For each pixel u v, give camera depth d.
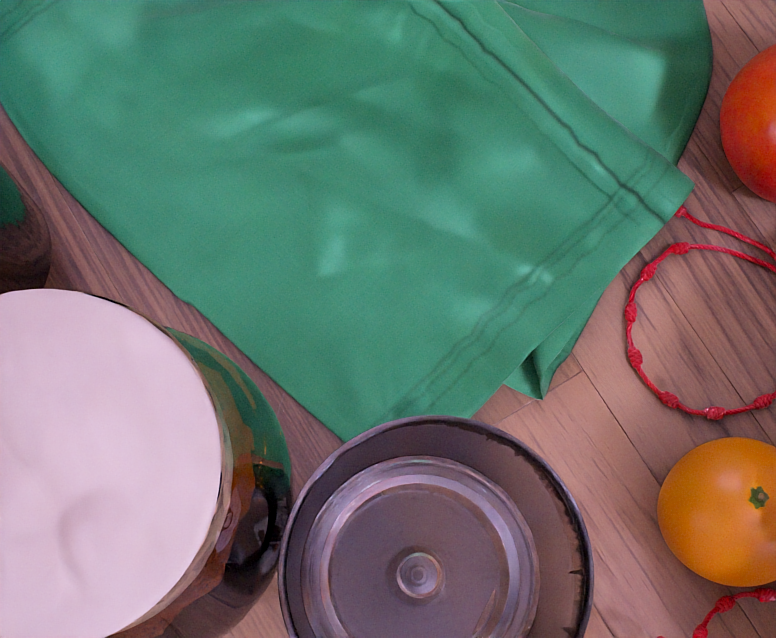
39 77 0.438
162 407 0.240
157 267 0.421
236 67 0.432
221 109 0.436
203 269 0.421
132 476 0.236
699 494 0.364
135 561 0.233
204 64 0.432
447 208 0.422
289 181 0.430
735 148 0.403
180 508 0.236
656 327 0.422
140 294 0.421
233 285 0.420
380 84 0.432
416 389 0.412
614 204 0.423
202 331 0.418
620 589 0.399
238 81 0.434
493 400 0.414
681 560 0.378
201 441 0.240
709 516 0.360
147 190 0.428
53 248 0.424
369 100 0.433
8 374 0.233
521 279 0.412
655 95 0.437
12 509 0.228
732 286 0.426
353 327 0.417
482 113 0.426
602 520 0.405
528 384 0.414
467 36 0.419
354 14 0.418
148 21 0.439
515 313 0.409
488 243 0.416
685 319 0.423
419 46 0.424
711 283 0.426
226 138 0.434
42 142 0.432
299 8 0.418
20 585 0.225
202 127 0.434
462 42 0.420
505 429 0.412
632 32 0.448
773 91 0.387
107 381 0.235
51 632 0.229
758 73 0.393
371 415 0.409
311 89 0.434
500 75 0.420
